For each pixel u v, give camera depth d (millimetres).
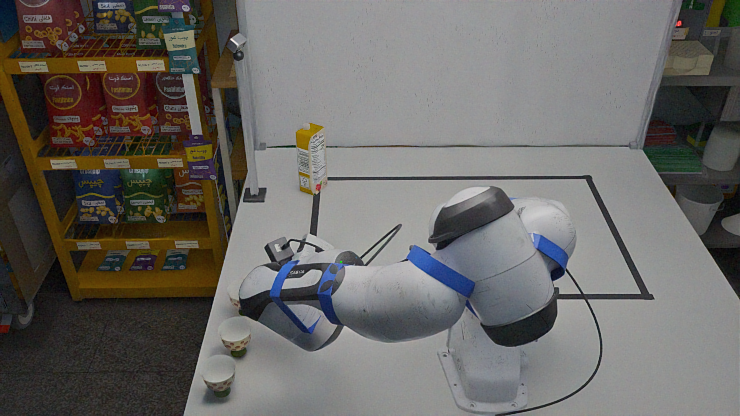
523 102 2034
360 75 1975
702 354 1411
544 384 1348
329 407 1303
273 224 1782
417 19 1880
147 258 2638
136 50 2133
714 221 2735
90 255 2696
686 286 1583
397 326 887
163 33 1947
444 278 860
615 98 2026
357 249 1697
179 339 2427
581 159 2048
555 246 916
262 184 1938
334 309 962
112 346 2400
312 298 979
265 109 2037
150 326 2480
